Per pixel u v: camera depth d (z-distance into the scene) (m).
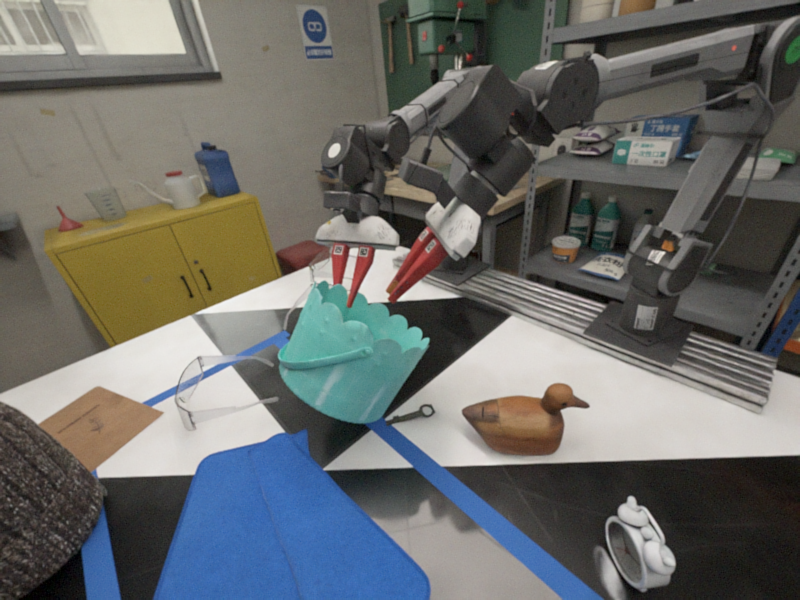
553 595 0.343
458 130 0.352
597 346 0.634
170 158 1.906
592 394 0.552
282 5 2.025
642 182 1.213
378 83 2.582
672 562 0.297
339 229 0.574
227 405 0.600
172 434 0.557
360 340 0.397
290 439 0.523
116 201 1.811
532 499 0.423
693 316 1.269
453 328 0.733
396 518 0.418
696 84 1.366
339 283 0.560
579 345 0.653
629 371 0.586
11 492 0.350
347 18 2.301
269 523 0.424
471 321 0.749
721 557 0.357
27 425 0.388
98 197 1.758
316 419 0.557
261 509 0.440
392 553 0.385
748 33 0.380
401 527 0.409
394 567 0.374
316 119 2.385
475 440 0.499
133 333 1.699
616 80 0.366
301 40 2.156
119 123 1.720
